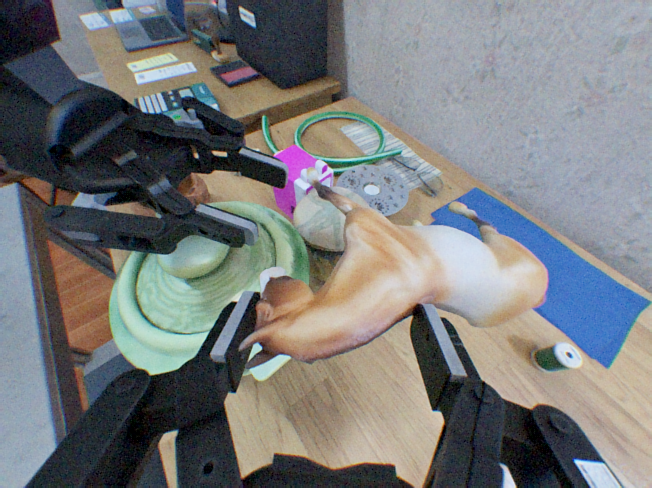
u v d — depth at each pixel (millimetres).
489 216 492
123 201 164
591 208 440
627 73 340
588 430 304
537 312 385
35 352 315
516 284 133
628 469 284
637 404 319
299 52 703
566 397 323
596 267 431
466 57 489
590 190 429
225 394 92
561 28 370
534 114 444
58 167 154
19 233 419
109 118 172
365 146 619
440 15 492
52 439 266
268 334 98
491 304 137
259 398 321
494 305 137
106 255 669
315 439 298
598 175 412
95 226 135
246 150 186
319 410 314
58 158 154
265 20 641
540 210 509
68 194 1539
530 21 393
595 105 378
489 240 165
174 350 187
